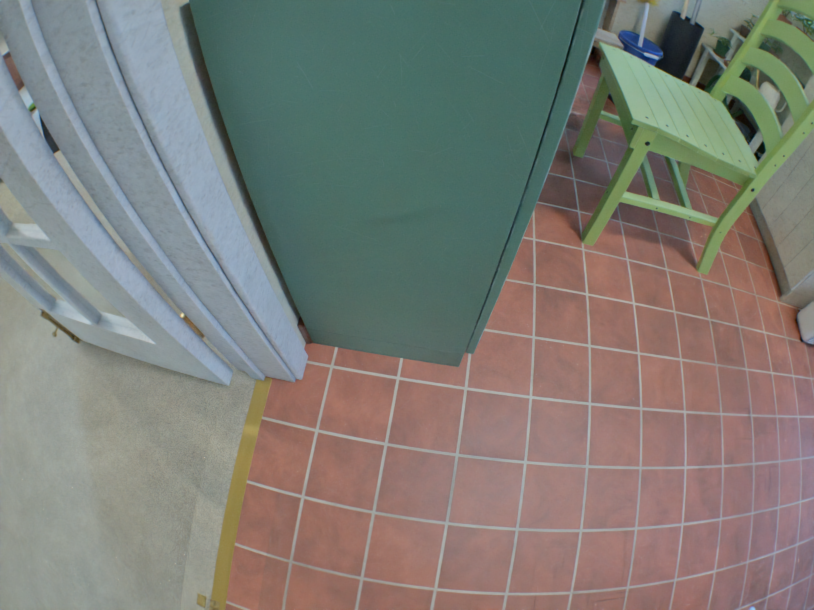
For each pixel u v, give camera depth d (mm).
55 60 176
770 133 635
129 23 184
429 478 795
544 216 1138
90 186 335
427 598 670
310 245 576
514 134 354
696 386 900
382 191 457
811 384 896
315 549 710
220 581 650
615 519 747
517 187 416
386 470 800
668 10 1361
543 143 358
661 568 677
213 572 658
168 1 225
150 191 340
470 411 866
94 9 149
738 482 764
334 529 734
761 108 656
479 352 932
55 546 593
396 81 321
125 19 177
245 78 324
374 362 911
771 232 1103
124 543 651
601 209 964
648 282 1048
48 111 214
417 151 395
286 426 832
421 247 542
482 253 532
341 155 413
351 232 536
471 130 360
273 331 670
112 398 821
